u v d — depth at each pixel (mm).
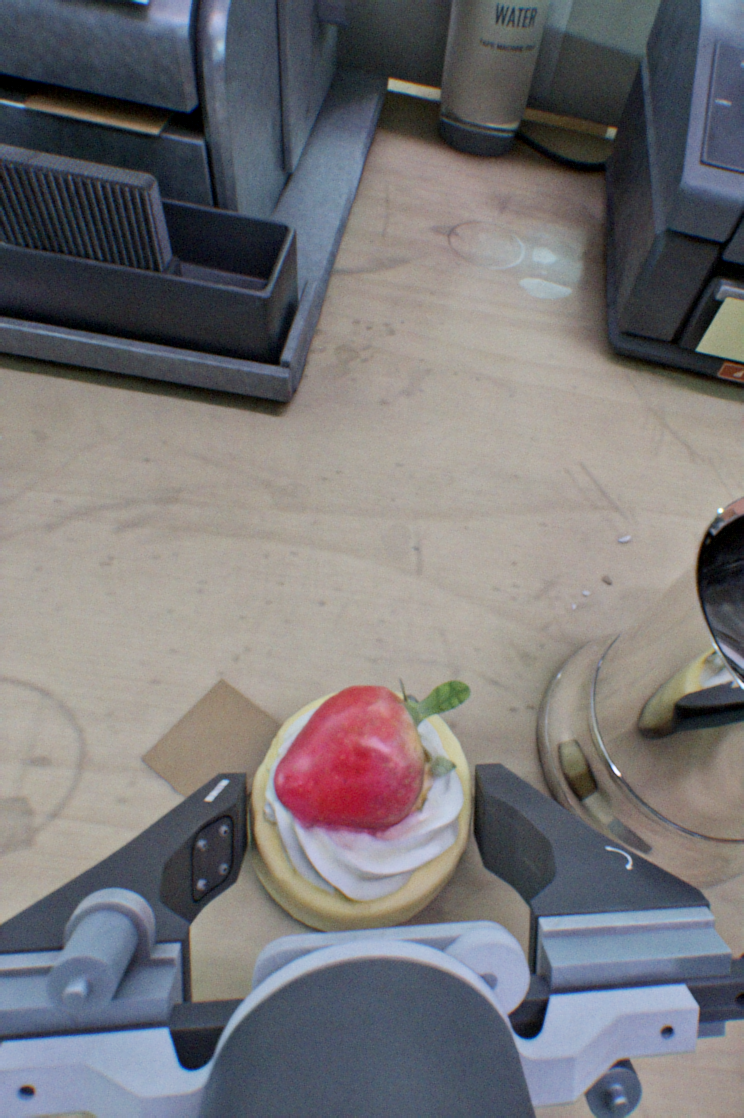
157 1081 113
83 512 296
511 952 121
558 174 537
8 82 309
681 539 344
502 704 278
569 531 335
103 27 272
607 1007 131
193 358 318
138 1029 124
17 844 223
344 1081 89
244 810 208
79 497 300
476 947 120
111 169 287
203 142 309
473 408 373
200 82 290
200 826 181
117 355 319
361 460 339
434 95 758
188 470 318
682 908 151
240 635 276
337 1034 97
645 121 424
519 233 480
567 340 420
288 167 415
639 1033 131
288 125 395
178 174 321
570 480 354
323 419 350
